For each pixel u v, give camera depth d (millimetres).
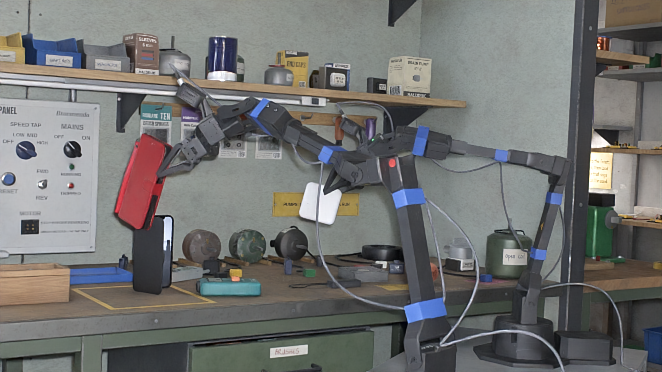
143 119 2283
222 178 2447
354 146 2682
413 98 2478
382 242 2762
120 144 2283
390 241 2779
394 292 2011
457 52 2651
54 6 2171
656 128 4863
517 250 2273
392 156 1409
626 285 2409
